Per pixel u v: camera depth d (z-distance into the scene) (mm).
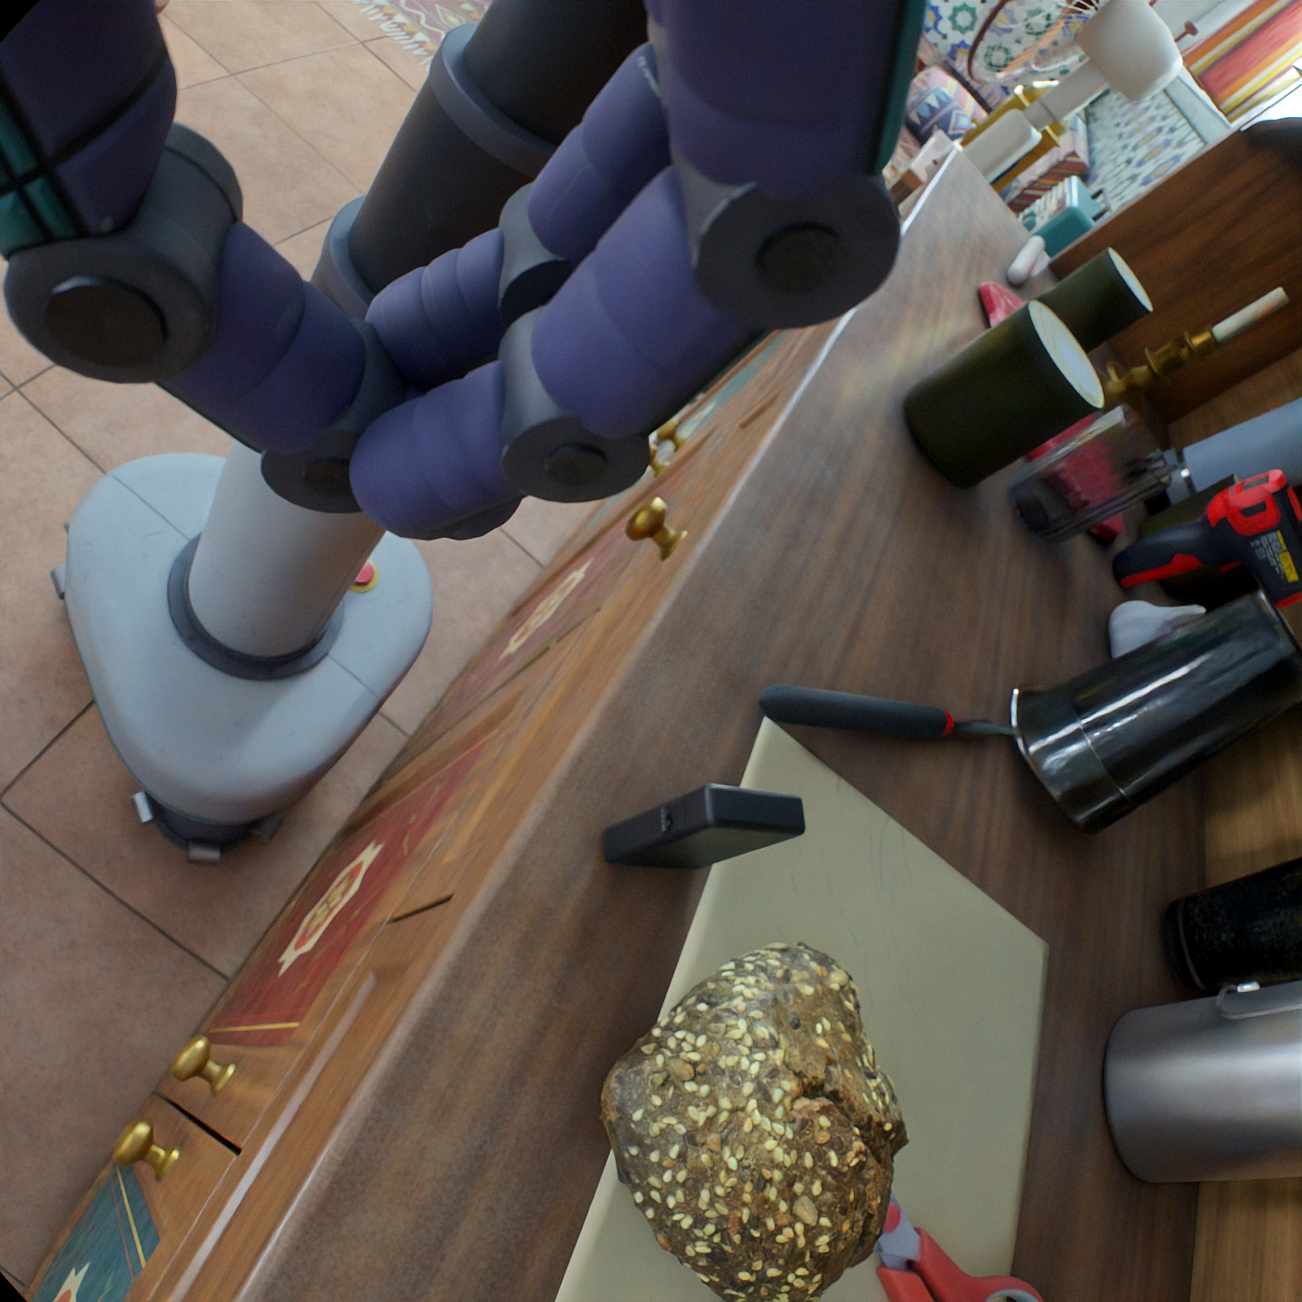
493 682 763
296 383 57
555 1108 227
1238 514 593
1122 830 514
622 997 255
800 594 391
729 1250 213
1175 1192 407
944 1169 309
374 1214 185
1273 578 596
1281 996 358
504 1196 207
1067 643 563
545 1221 210
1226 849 580
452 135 375
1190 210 880
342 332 59
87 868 834
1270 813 569
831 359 503
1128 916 479
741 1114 222
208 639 771
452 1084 212
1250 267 894
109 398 1039
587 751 283
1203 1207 413
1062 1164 355
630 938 265
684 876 288
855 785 363
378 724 1138
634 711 303
